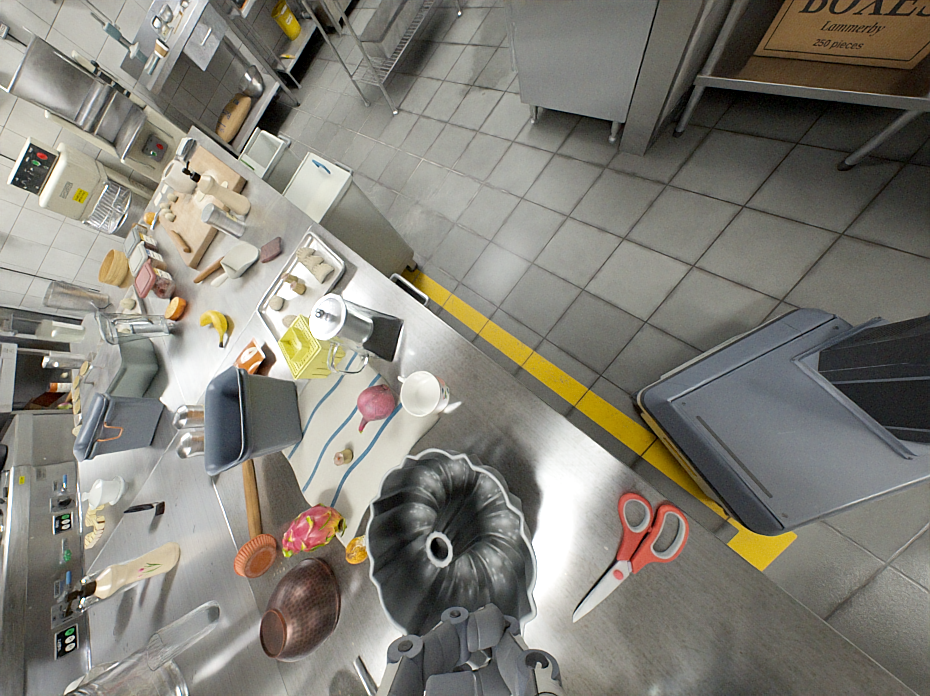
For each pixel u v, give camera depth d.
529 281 1.263
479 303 1.351
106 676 0.586
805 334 0.666
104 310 1.320
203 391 0.809
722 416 0.700
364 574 0.466
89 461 1.069
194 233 1.012
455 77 1.749
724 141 1.041
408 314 0.538
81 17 1.901
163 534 0.749
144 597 0.728
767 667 0.263
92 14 1.761
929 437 0.513
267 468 0.623
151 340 1.047
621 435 0.995
